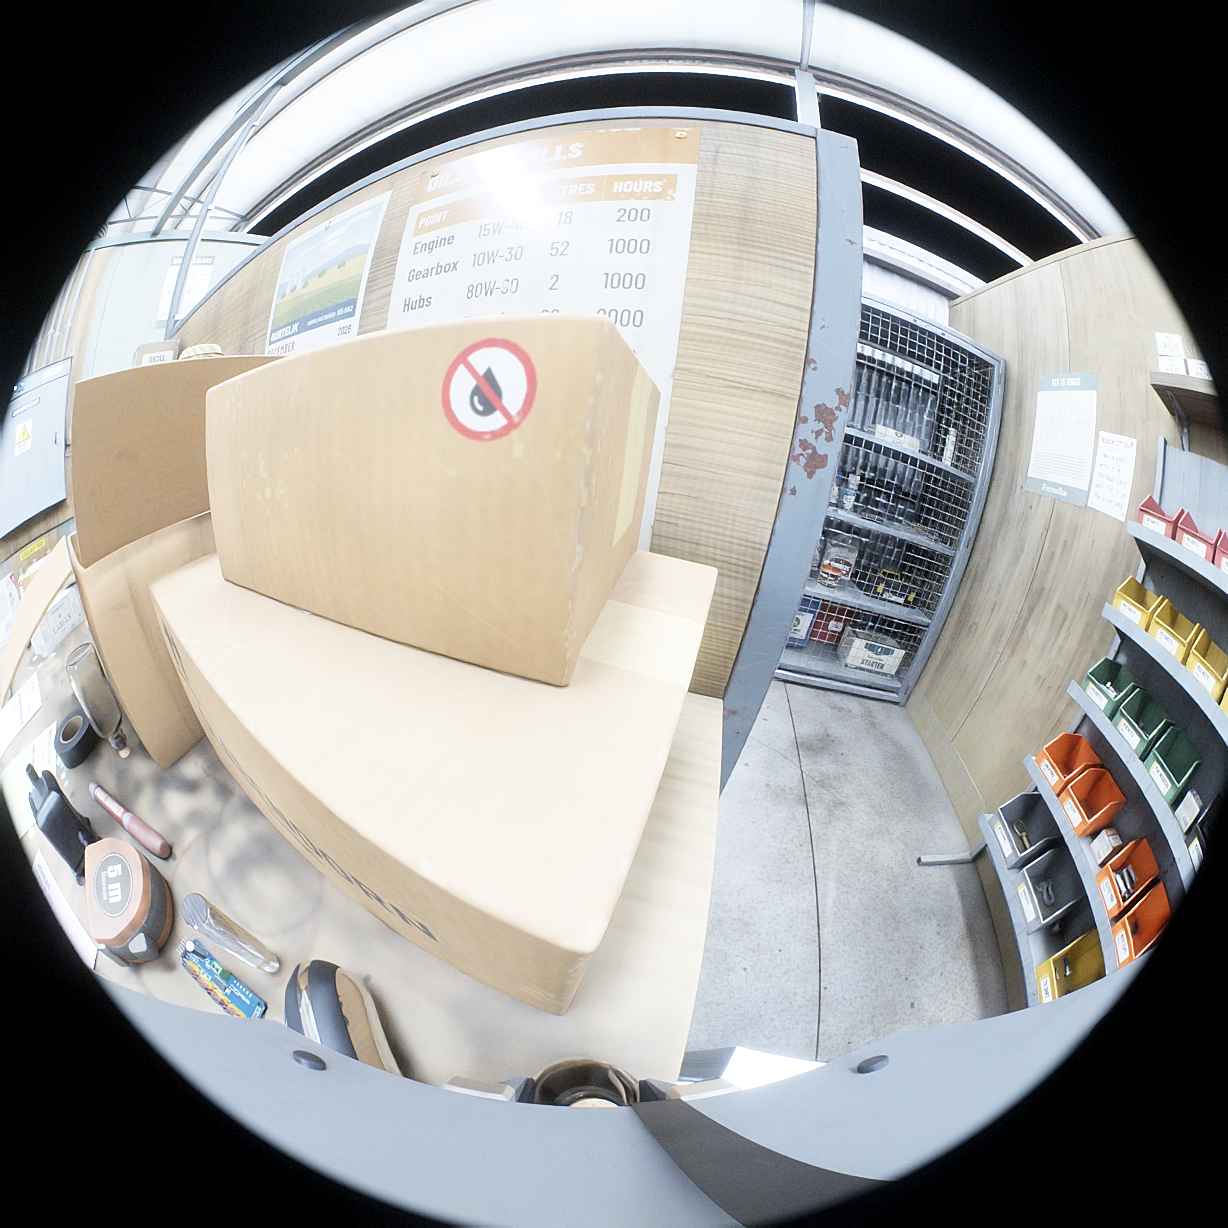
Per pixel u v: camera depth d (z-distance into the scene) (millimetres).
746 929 793
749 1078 143
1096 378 423
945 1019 349
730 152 162
